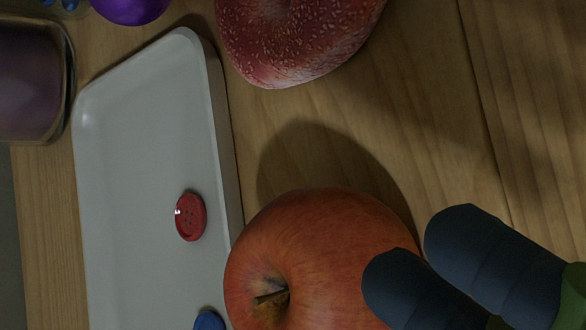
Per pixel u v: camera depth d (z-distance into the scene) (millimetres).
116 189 390
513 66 218
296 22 255
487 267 115
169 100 352
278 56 267
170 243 351
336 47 253
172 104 350
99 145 402
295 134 290
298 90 289
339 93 272
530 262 114
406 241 224
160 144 358
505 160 220
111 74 371
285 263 211
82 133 403
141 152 371
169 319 351
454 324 127
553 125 209
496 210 222
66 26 443
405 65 249
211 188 326
